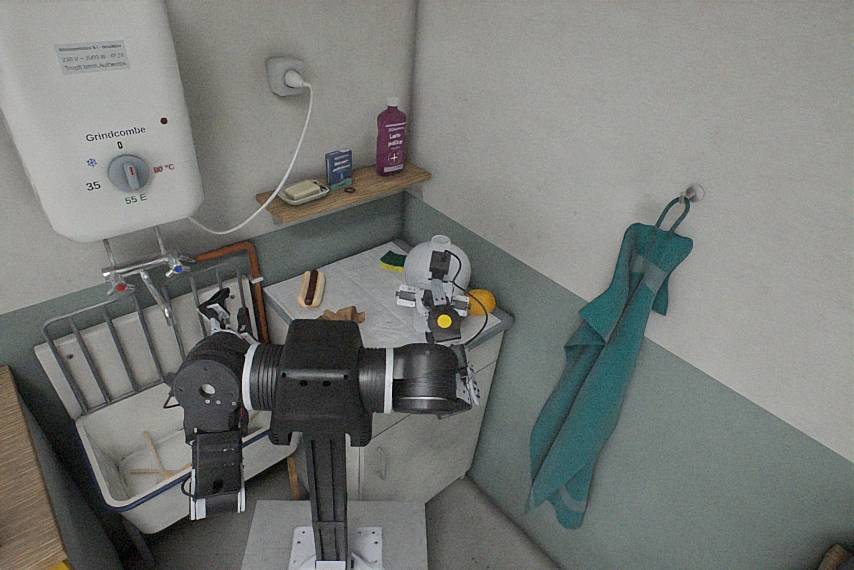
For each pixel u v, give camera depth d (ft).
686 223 3.143
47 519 2.677
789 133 2.578
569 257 3.932
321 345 2.293
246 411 2.983
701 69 2.779
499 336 4.742
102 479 3.569
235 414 2.431
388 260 5.020
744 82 2.648
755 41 2.551
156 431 4.454
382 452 4.246
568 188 3.714
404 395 2.334
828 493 3.066
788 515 3.311
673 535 4.128
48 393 3.823
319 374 2.167
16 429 3.094
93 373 3.805
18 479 2.841
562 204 3.805
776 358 3.018
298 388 2.197
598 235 3.660
